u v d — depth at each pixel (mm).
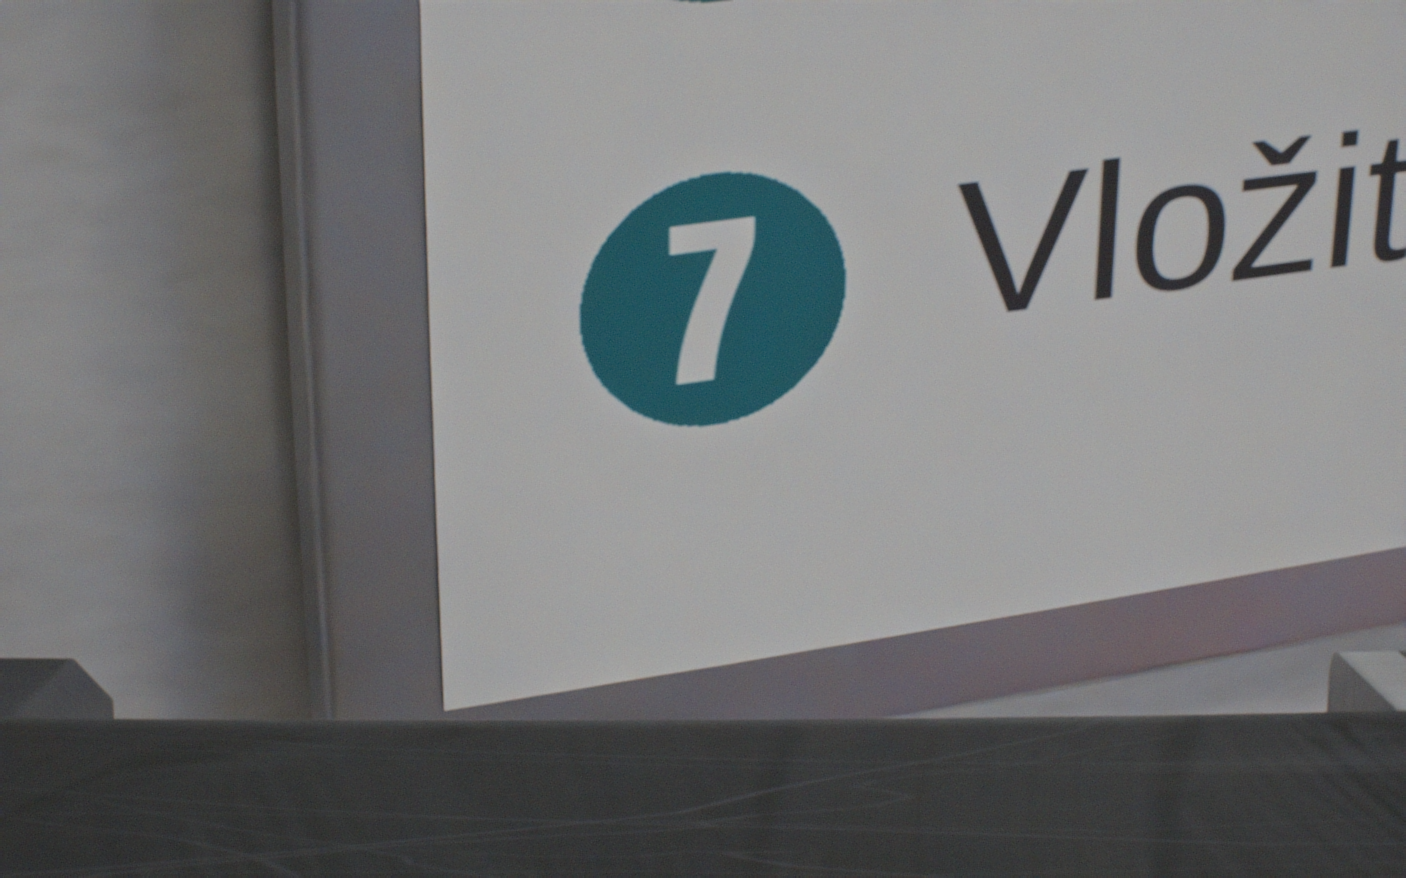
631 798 87
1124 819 85
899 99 318
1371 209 342
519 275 313
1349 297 346
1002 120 323
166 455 326
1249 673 383
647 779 88
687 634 338
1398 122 338
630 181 313
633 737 92
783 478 333
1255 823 85
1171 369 343
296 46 297
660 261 318
